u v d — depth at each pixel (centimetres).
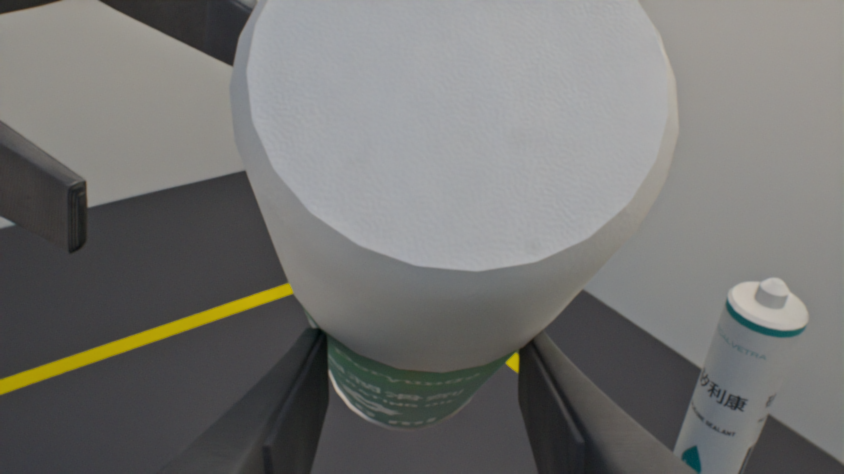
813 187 56.9
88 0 79.2
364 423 61.7
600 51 9.6
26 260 79.3
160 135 91.3
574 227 8.7
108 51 82.9
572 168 9.0
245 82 9.2
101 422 60.1
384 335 11.1
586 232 8.7
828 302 58.4
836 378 59.7
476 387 19.2
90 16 80.1
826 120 54.7
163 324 71.3
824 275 58.1
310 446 12.2
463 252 8.5
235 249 83.7
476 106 9.2
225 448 8.7
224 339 70.0
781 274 61.1
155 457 57.3
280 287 77.8
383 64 9.3
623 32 9.7
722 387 46.7
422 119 9.1
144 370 65.6
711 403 47.8
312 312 12.9
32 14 76.6
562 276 8.8
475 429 61.9
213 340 69.7
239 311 73.8
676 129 9.6
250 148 9.0
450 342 10.8
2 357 66.0
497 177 8.9
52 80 80.7
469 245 8.5
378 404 21.0
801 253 59.1
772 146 58.6
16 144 13.9
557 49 9.6
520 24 9.7
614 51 9.6
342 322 11.6
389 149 8.9
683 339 71.5
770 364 44.5
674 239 69.0
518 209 8.7
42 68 79.5
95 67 82.8
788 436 63.6
